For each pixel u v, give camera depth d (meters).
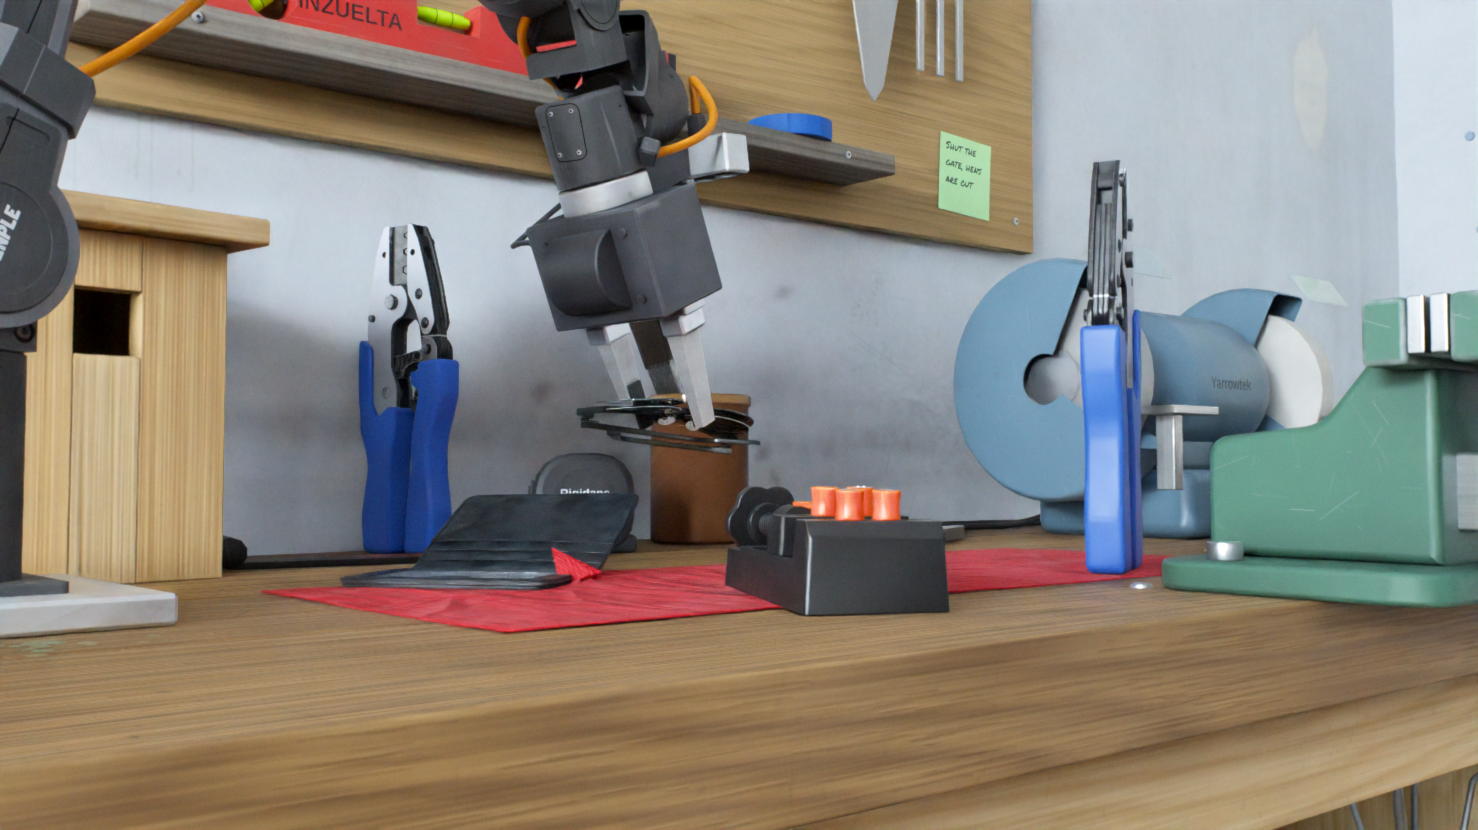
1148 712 0.494
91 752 0.268
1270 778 0.614
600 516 0.732
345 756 0.298
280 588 0.641
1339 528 0.613
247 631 0.469
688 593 0.599
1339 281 1.909
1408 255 2.017
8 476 0.490
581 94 0.849
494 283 1.041
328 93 0.938
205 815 0.278
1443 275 1.980
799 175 1.206
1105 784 0.534
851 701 0.398
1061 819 0.516
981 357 1.120
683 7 1.143
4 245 0.479
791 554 0.544
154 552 0.679
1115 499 0.694
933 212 1.337
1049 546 0.988
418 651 0.415
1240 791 0.597
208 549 0.699
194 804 0.277
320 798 0.294
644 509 1.123
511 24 0.831
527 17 0.811
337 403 0.957
